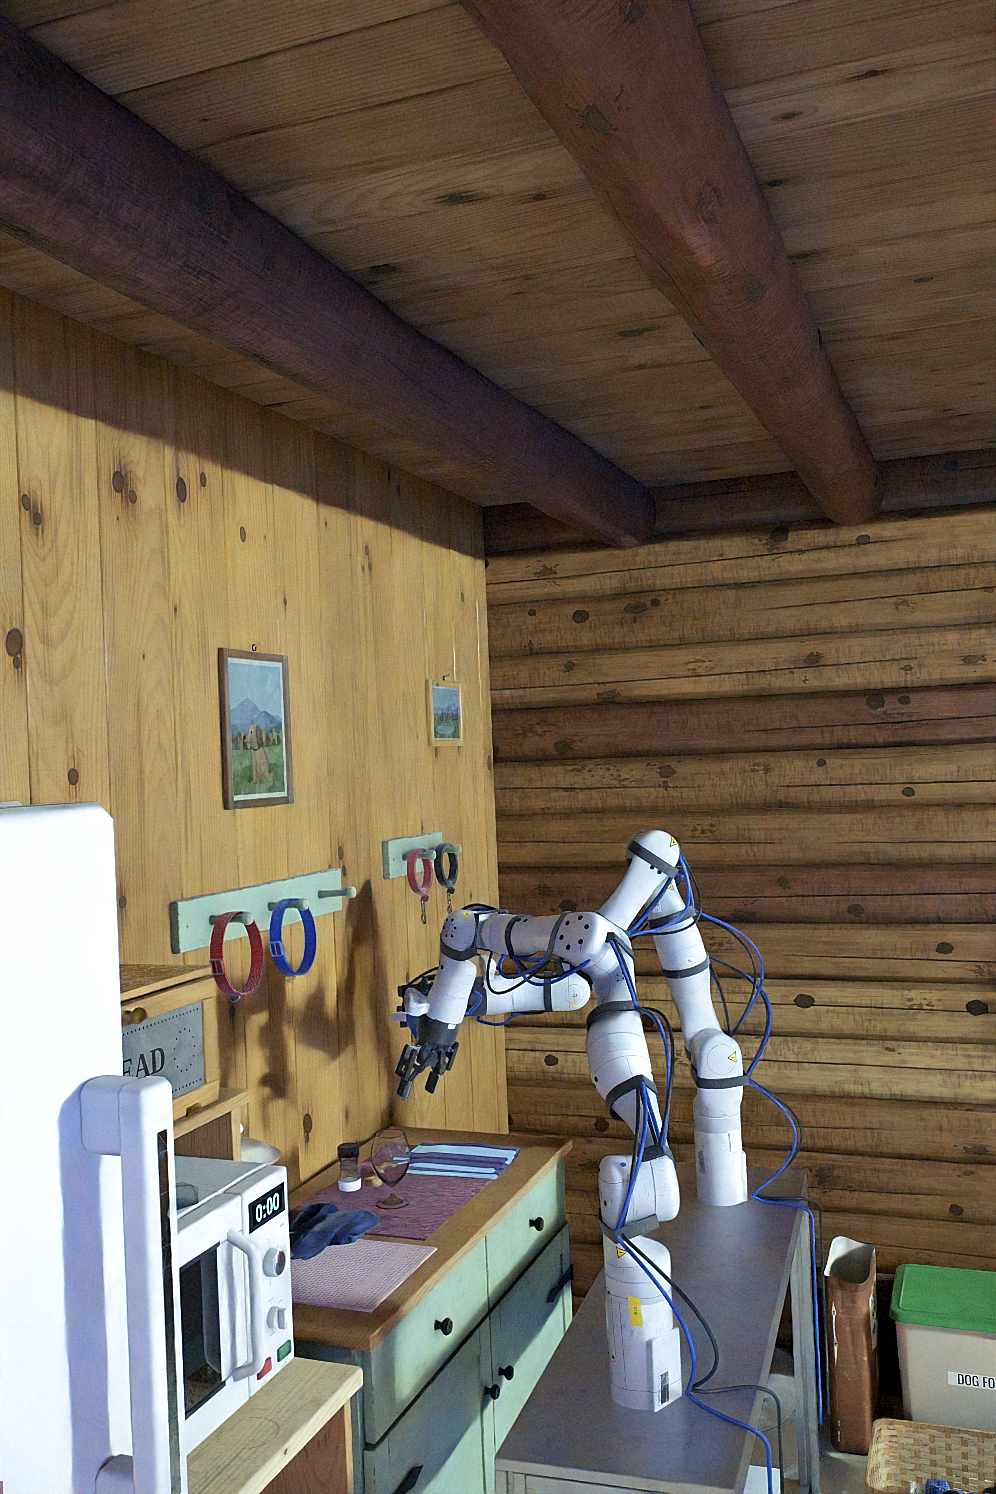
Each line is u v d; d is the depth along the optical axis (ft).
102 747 6.746
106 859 2.742
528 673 12.014
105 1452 2.659
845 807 11.051
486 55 4.330
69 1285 2.578
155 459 7.292
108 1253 2.694
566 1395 5.891
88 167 4.254
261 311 5.413
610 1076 6.196
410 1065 7.584
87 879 2.681
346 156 5.011
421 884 10.476
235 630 8.005
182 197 4.715
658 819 11.592
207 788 7.644
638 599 11.640
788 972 11.189
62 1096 2.582
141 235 4.614
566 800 11.895
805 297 6.254
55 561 6.462
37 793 6.268
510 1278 7.973
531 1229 8.365
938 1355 9.700
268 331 5.562
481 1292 7.523
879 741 10.909
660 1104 11.600
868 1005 10.955
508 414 7.959
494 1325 7.683
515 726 12.066
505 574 12.083
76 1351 2.589
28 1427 2.454
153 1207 2.566
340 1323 6.264
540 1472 5.336
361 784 9.540
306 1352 6.274
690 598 11.465
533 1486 5.352
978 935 10.632
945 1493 8.929
